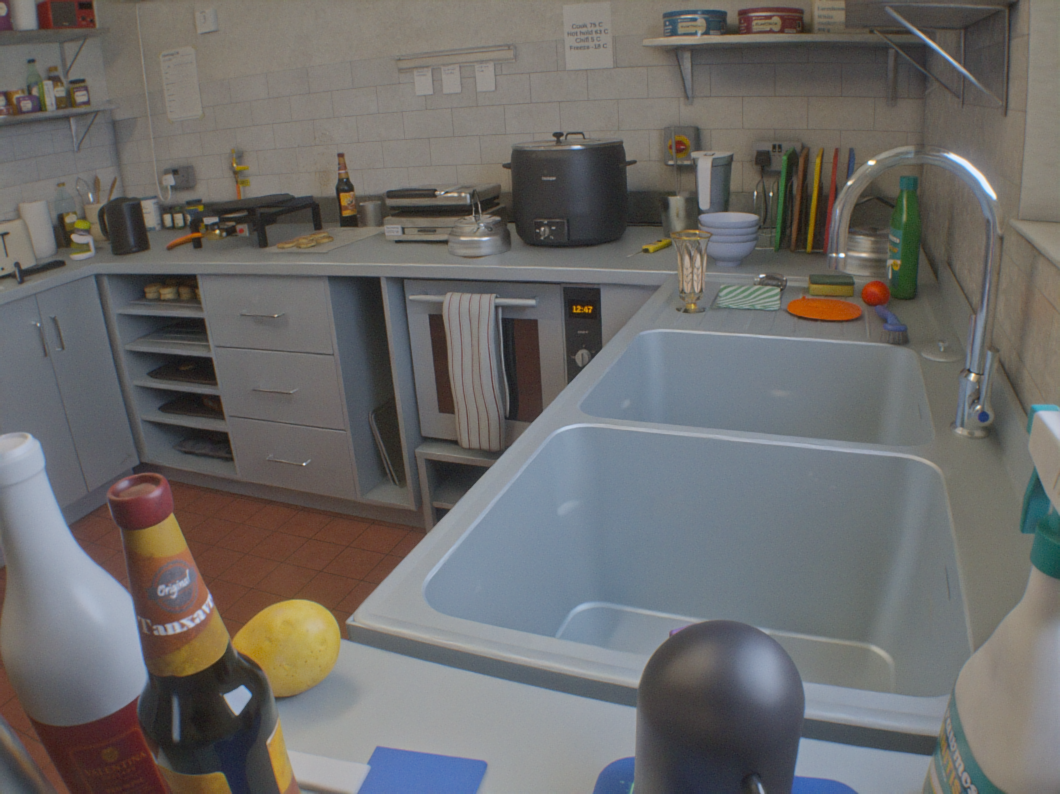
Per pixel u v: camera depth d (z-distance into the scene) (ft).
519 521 3.034
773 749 0.955
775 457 3.143
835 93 7.159
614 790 1.563
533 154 6.855
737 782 0.962
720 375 4.601
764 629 3.407
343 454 8.138
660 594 3.556
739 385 4.577
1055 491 1.057
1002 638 1.164
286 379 8.061
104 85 10.379
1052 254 2.408
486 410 7.223
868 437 4.381
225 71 9.586
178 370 9.328
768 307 5.008
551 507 3.358
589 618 3.593
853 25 4.611
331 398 7.922
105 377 8.859
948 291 4.734
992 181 3.637
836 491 3.090
